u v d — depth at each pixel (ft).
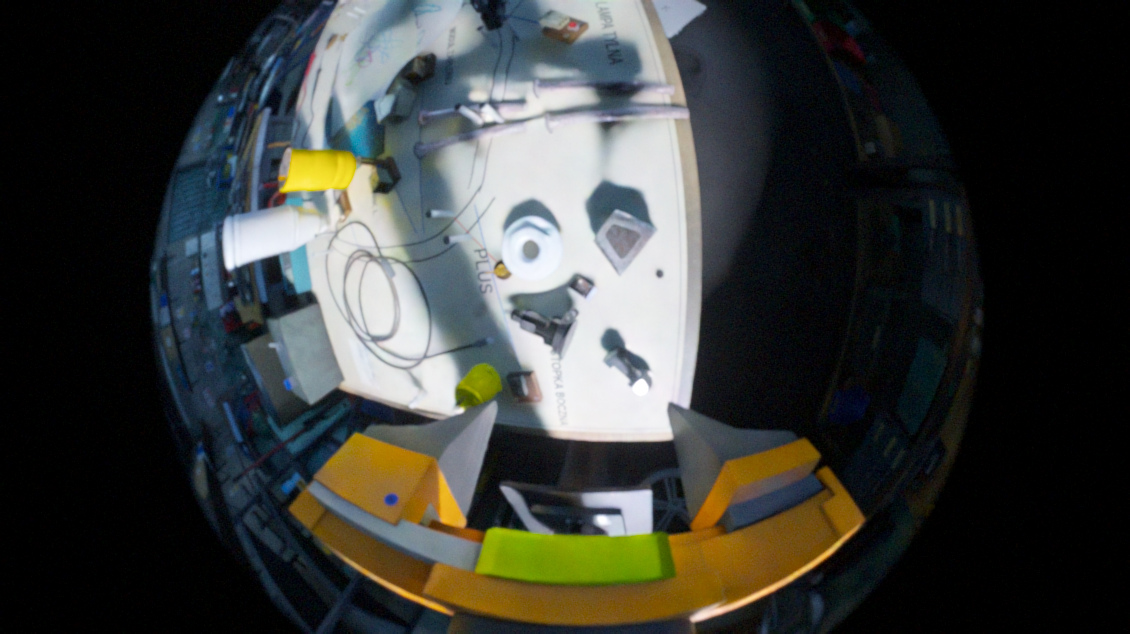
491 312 0.877
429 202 0.800
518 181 0.726
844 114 1.573
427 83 0.652
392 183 0.763
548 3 0.476
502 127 0.648
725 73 2.114
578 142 0.657
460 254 0.836
